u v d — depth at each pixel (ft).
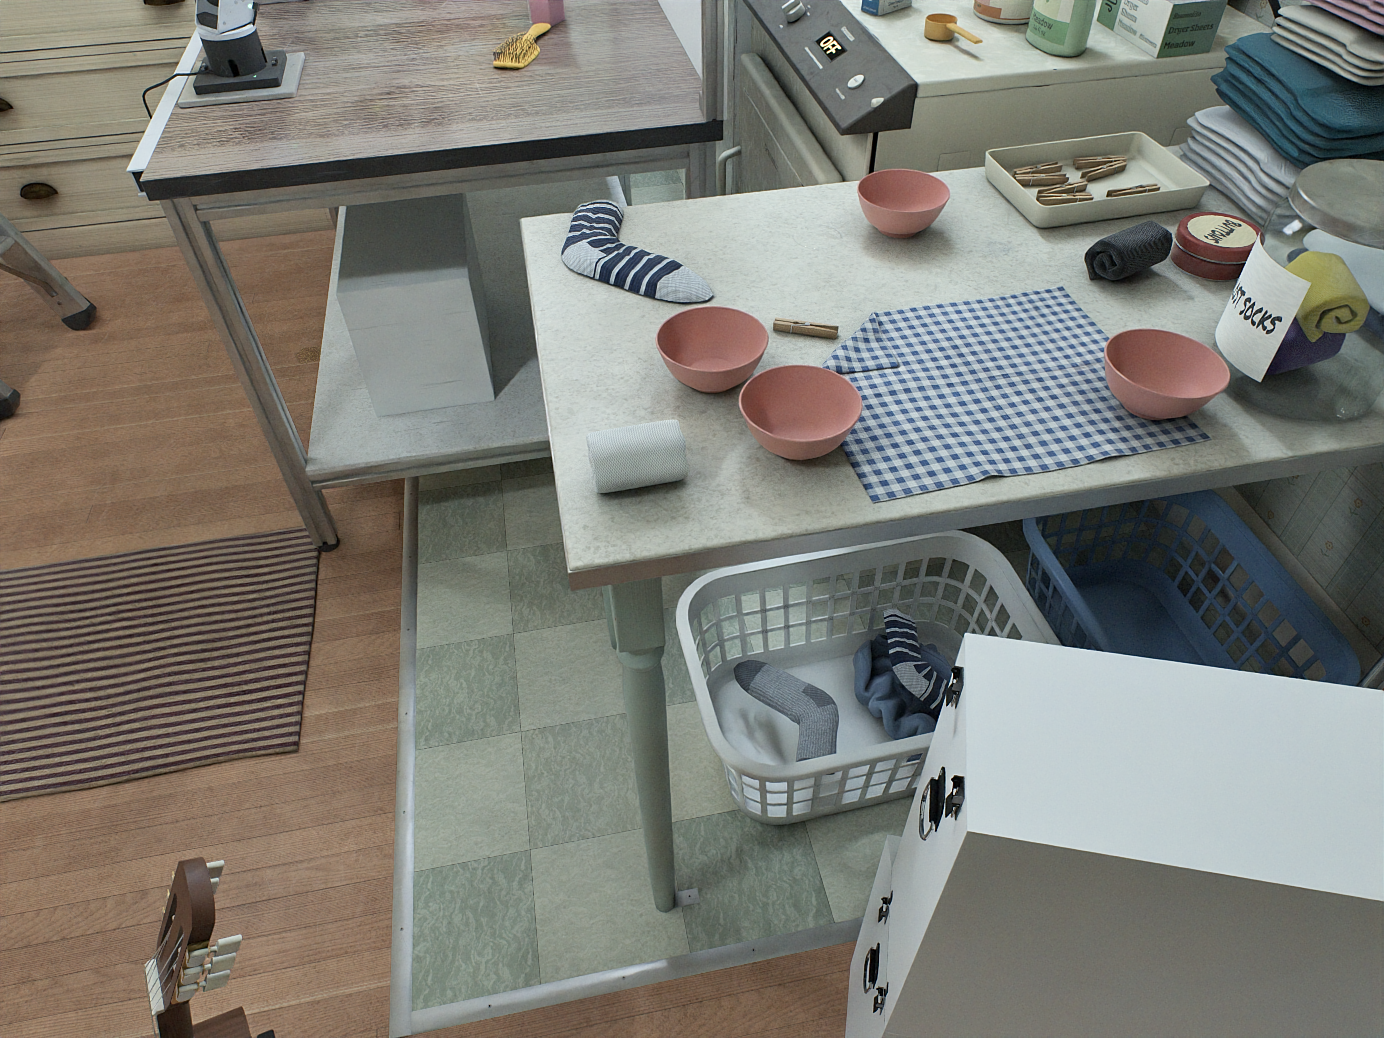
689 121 5.018
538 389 6.690
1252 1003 2.312
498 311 7.402
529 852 5.083
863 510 2.799
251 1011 4.547
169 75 8.663
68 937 4.812
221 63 5.305
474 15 6.276
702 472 2.930
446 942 4.758
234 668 5.950
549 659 5.979
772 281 3.699
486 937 4.772
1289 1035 2.403
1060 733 2.147
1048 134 4.721
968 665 2.283
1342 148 3.581
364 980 4.637
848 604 6.248
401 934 4.781
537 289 3.690
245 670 5.935
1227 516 5.629
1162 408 2.917
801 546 2.776
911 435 3.032
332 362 6.966
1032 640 5.091
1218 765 2.083
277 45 5.947
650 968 4.643
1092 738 2.136
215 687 5.853
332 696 5.813
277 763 5.493
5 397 7.644
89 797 5.363
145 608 6.312
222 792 5.369
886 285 3.663
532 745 5.545
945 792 2.343
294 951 4.741
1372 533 5.075
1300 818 1.992
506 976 4.638
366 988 4.611
